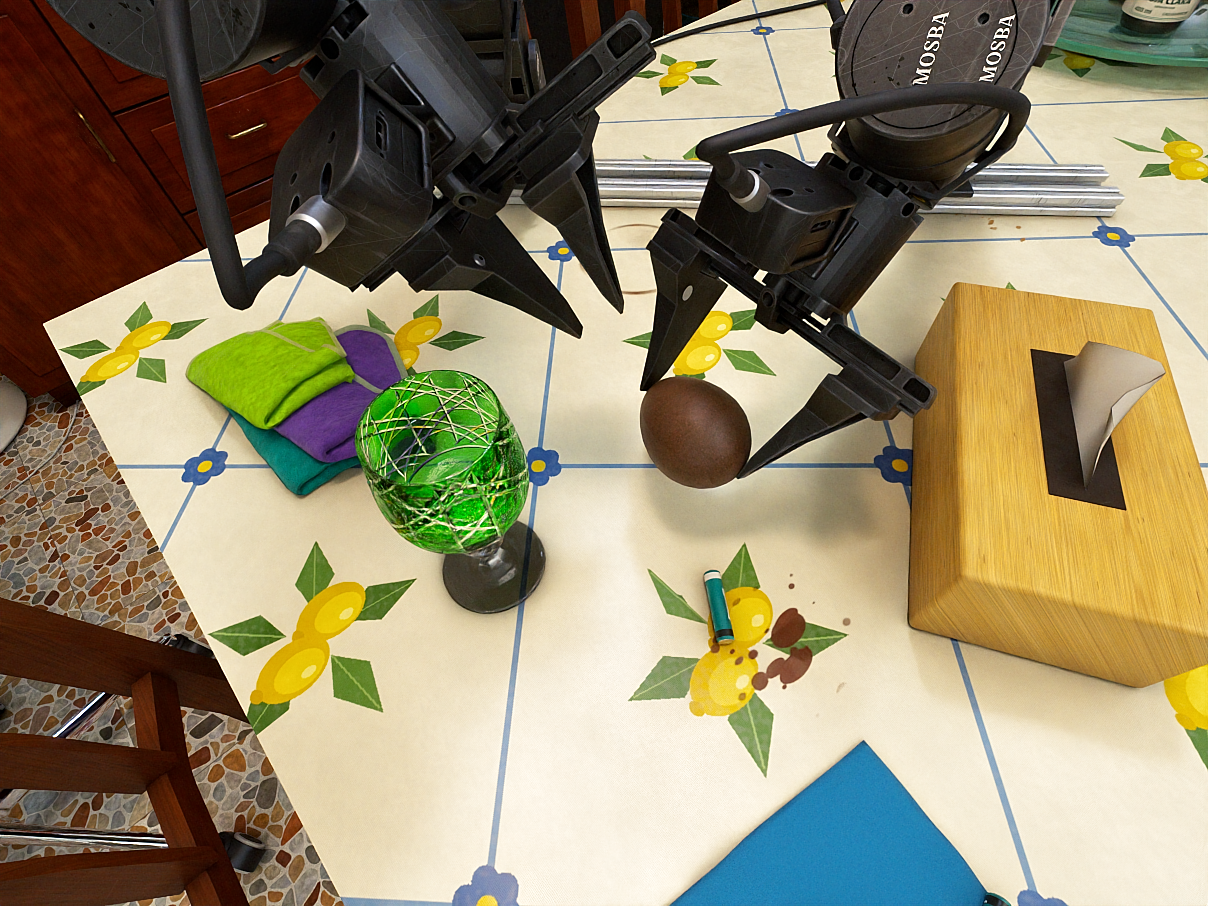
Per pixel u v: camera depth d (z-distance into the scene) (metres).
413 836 0.299
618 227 0.594
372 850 0.296
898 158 0.227
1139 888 0.271
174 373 0.507
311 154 0.174
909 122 0.202
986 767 0.302
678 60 0.813
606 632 0.355
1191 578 0.278
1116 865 0.276
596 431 0.444
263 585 0.385
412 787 0.312
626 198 0.608
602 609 0.363
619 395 0.464
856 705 0.323
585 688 0.337
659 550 0.384
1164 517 0.296
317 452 0.402
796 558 0.375
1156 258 0.521
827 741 0.314
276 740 0.329
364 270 0.185
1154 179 0.590
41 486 1.392
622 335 0.503
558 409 0.459
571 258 0.569
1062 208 0.557
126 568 1.251
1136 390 0.292
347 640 0.361
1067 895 0.271
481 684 0.341
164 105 1.284
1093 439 0.316
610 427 0.445
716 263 0.327
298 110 1.460
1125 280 0.507
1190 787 0.293
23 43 1.093
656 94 0.758
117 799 0.994
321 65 0.214
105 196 1.301
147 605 1.198
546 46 1.899
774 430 0.435
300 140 0.183
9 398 1.529
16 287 1.287
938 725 0.315
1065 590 0.278
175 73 0.114
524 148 0.240
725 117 0.713
